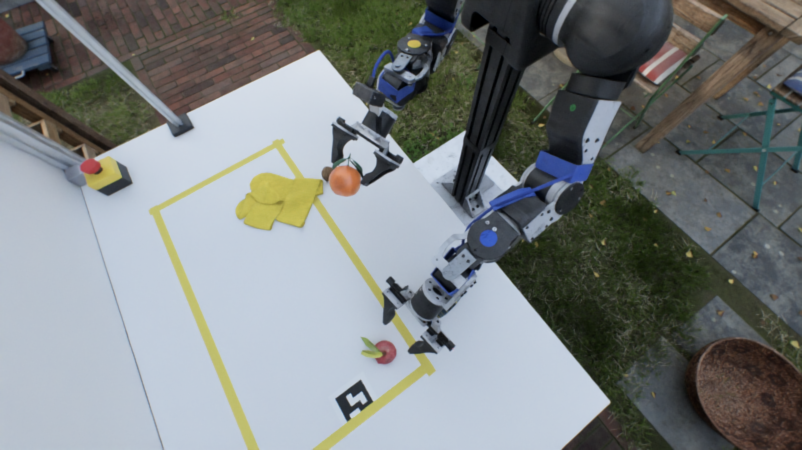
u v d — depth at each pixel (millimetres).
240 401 617
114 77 1967
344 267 717
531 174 492
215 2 2234
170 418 608
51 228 657
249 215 758
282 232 753
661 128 1520
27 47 1921
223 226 762
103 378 566
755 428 1158
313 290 698
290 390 623
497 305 677
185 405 616
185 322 677
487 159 830
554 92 1850
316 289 699
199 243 747
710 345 1163
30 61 1881
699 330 1322
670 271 1420
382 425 597
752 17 1027
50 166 760
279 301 690
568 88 411
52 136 1063
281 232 753
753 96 1808
